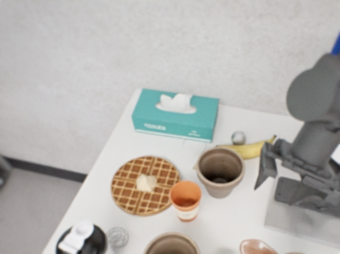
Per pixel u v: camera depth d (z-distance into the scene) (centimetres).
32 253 146.2
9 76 112.3
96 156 141.6
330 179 41.9
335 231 69.8
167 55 87.4
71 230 55.7
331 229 70.1
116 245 69.5
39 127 133.9
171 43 84.1
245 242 69.9
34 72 107.2
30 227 153.2
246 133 87.8
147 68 92.9
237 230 71.5
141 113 83.4
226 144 85.6
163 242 61.6
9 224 154.1
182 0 74.3
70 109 118.4
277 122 90.1
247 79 87.1
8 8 89.5
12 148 155.1
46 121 128.9
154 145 85.3
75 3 82.5
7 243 148.9
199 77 90.6
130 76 97.2
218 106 88.4
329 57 33.3
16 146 152.5
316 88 34.1
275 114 91.8
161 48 86.1
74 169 157.3
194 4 74.3
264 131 88.2
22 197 162.3
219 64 85.4
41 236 150.7
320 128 40.6
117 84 101.4
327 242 68.4
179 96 81.2
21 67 107.0
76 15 85.2
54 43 94.8
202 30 78.9
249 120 90.5
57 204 160.1
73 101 114.1
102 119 118.3
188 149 84.6
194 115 83.2
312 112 34.6
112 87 103.1
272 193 75.1
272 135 87.4
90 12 83.3
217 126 89.2
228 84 90.0
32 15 89.1
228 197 76.3
